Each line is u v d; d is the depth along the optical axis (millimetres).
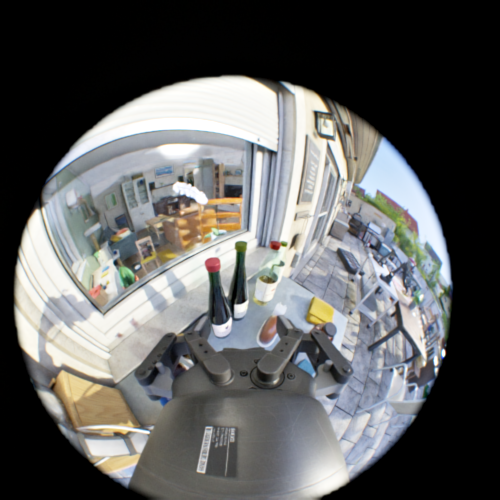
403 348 895
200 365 73
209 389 56
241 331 506
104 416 128
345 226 3000
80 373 170
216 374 57
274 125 225
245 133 224
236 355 83
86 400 110
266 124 210
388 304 1624
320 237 2881
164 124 88
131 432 120
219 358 69
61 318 151
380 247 2645
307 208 819
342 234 3248
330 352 70
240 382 60
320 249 2764
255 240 796
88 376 200
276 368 58
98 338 320
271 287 486
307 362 382
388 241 2872
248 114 148
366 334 1276
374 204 3055
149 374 60
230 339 484
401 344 965
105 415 135
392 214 3382
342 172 1370
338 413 709
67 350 138
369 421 443
